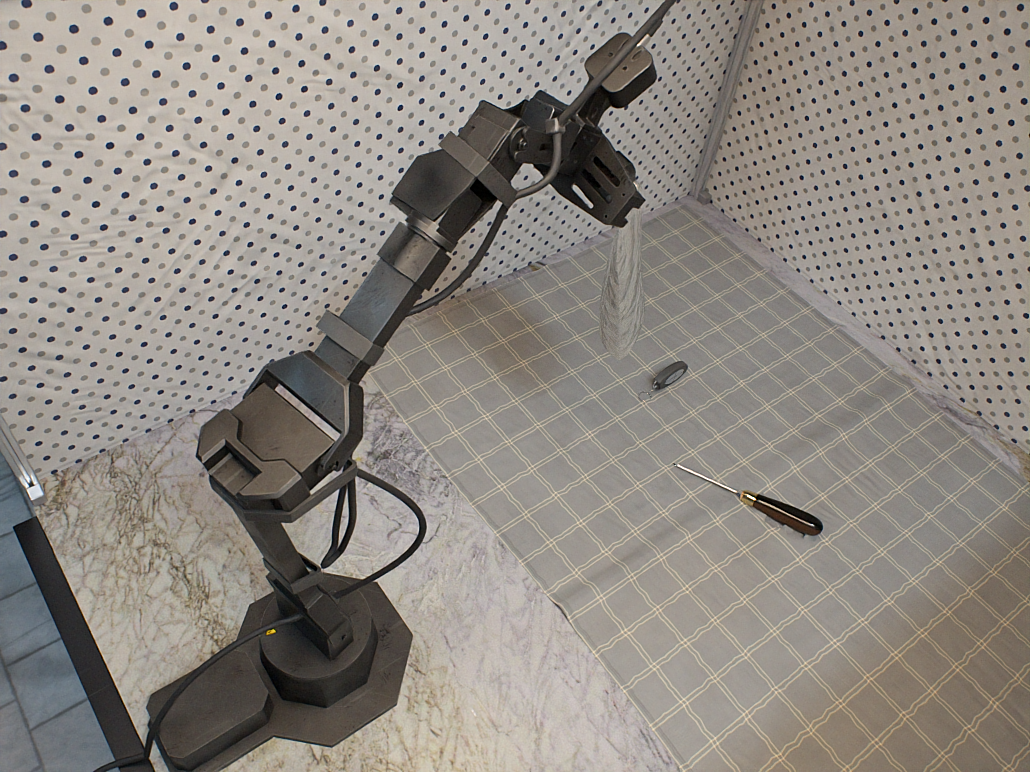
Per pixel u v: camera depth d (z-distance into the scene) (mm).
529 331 1426
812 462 1303
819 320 1502
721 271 1561
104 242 993
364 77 1058
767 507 1222
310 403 712
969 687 1100
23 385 1057
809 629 1132
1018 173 1188
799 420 1355
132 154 943
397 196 725
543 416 1317
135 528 1141
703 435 1320
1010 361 1313
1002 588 1196
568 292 1492
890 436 1351
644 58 729
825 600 1160
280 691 989
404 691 1036
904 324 1440
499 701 1038
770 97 1469
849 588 1175
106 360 1108
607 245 1579
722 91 1522
